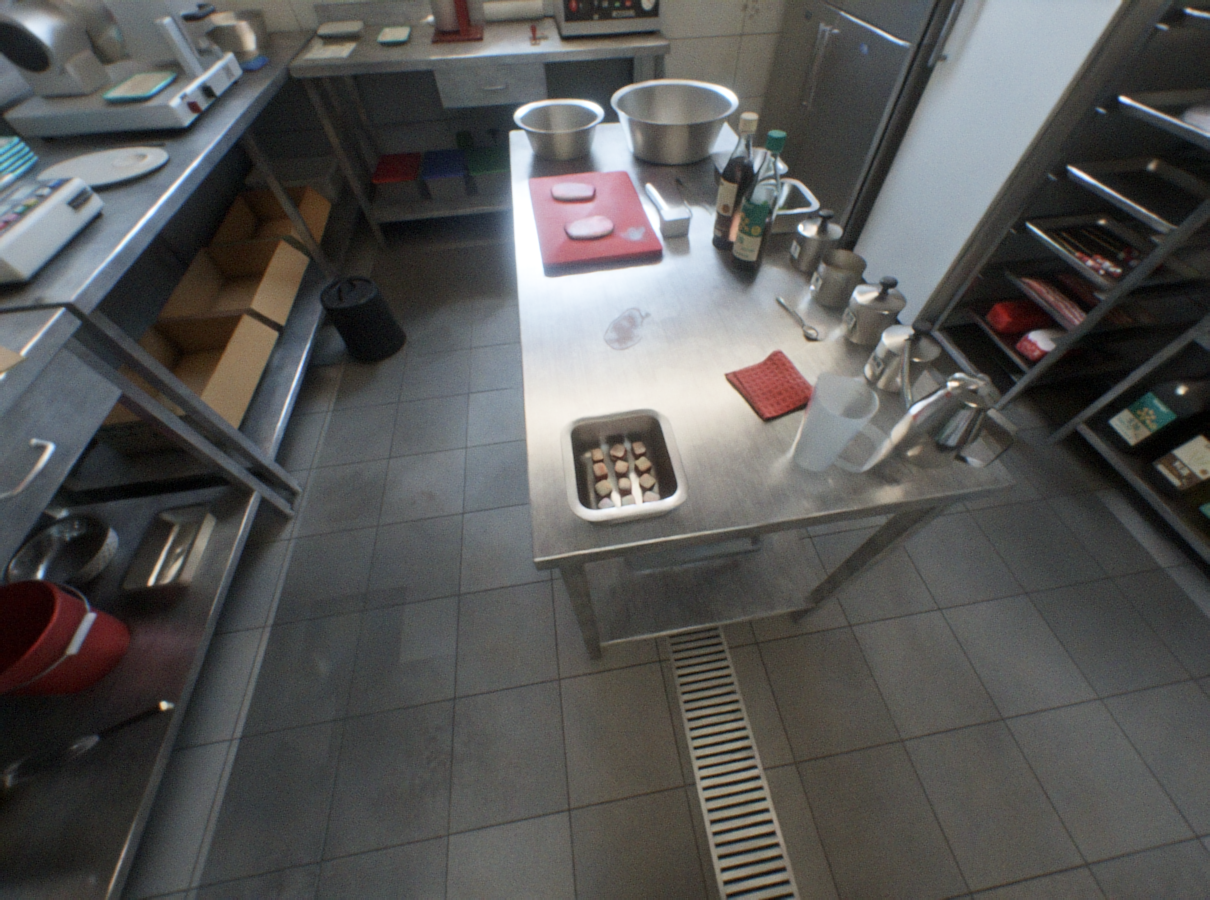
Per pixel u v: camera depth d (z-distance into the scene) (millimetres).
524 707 1230
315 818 1096
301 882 1029
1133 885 1010
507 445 1760
